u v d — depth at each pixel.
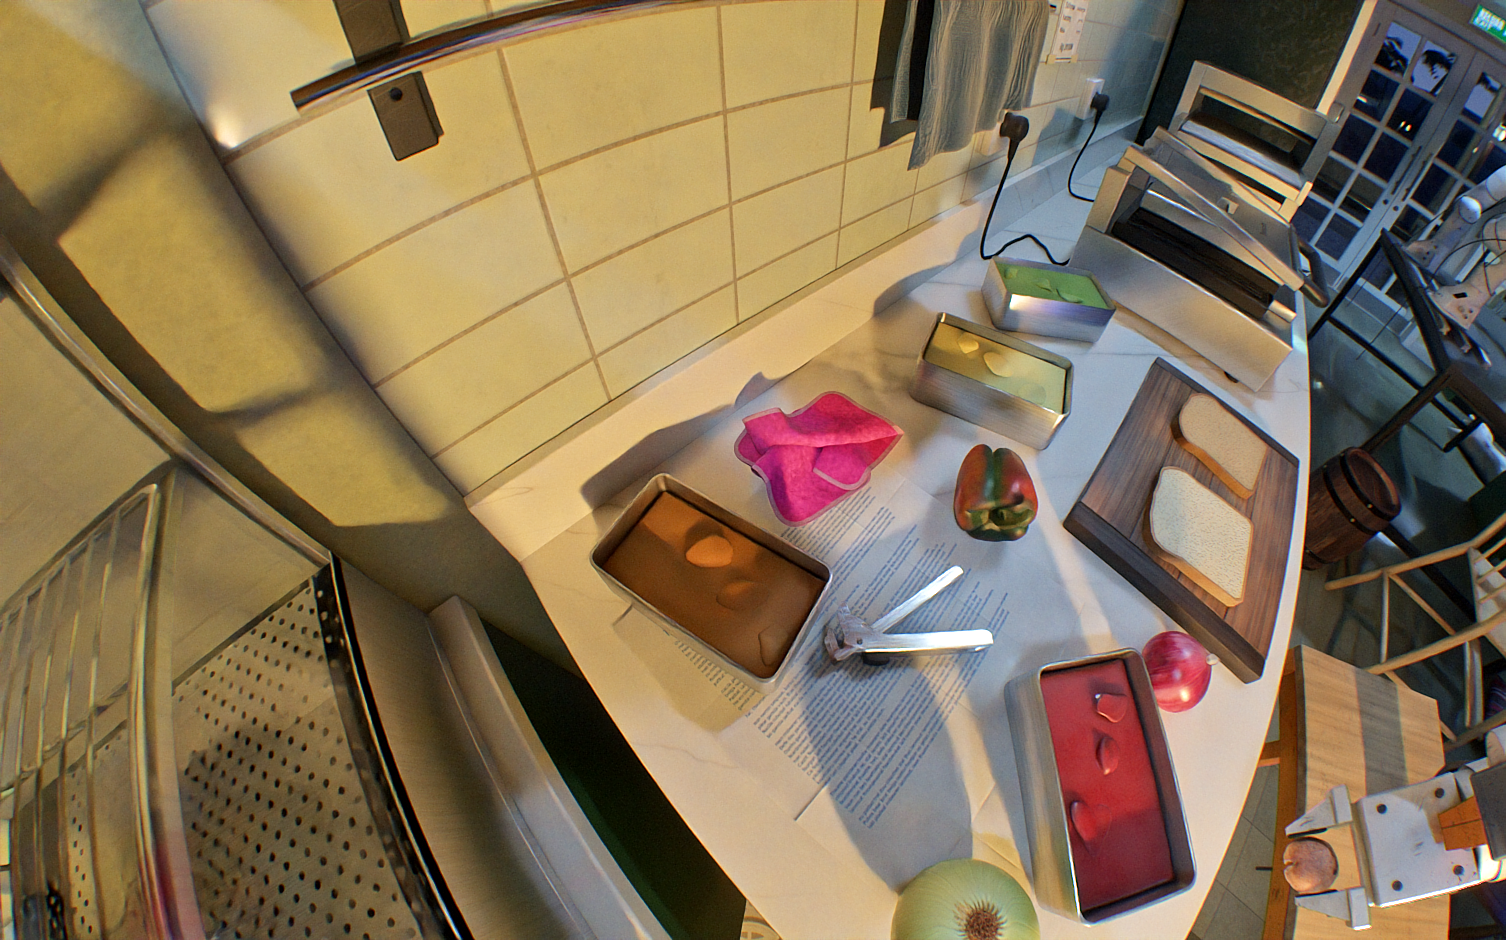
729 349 0.451
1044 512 0.427
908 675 0.341
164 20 0.083
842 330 0.584
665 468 0.477
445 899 0.144
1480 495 1.071
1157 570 0.354
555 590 0.395
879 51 0.366
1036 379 0.475
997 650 0.347
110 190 0.099
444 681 0.305
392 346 0.244
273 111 0.137
